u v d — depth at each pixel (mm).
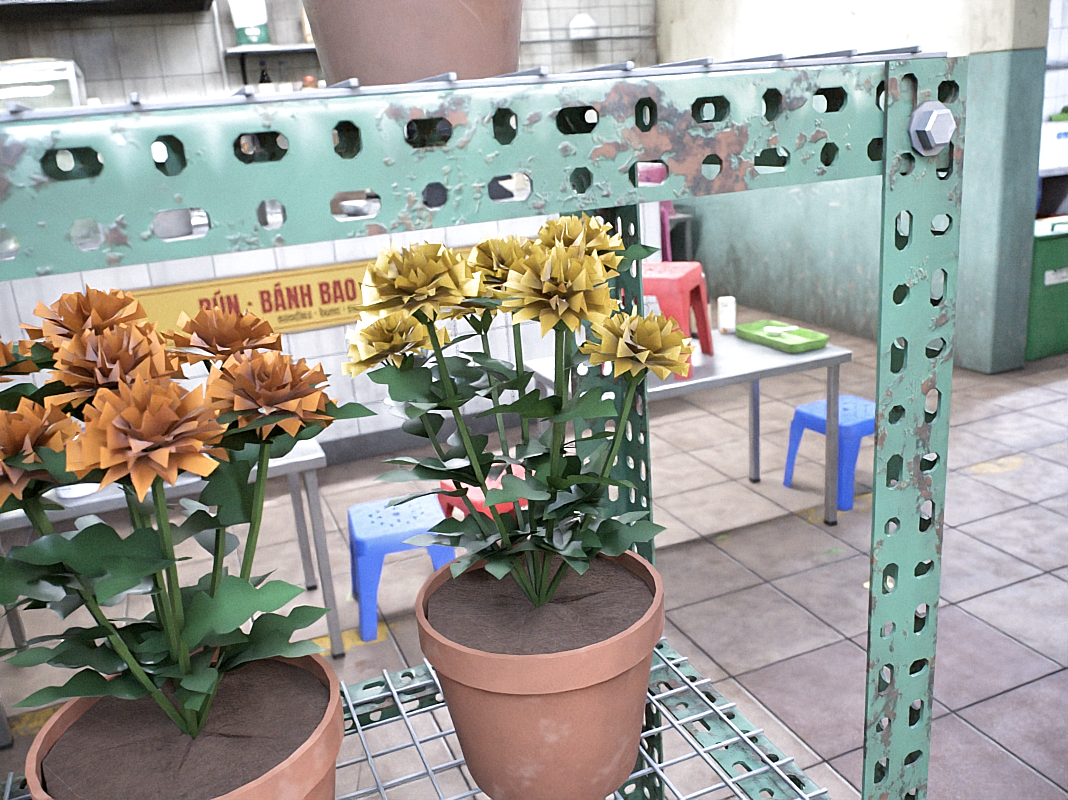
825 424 2672
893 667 409
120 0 4636
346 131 560
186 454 330
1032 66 3461
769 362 2374
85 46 4634
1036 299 3822
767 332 2628
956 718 1749
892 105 335
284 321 3176
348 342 3285
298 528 2393
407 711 675
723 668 1968
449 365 484
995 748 1661
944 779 1597
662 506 2790
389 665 2077
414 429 509
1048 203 6910
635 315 477
